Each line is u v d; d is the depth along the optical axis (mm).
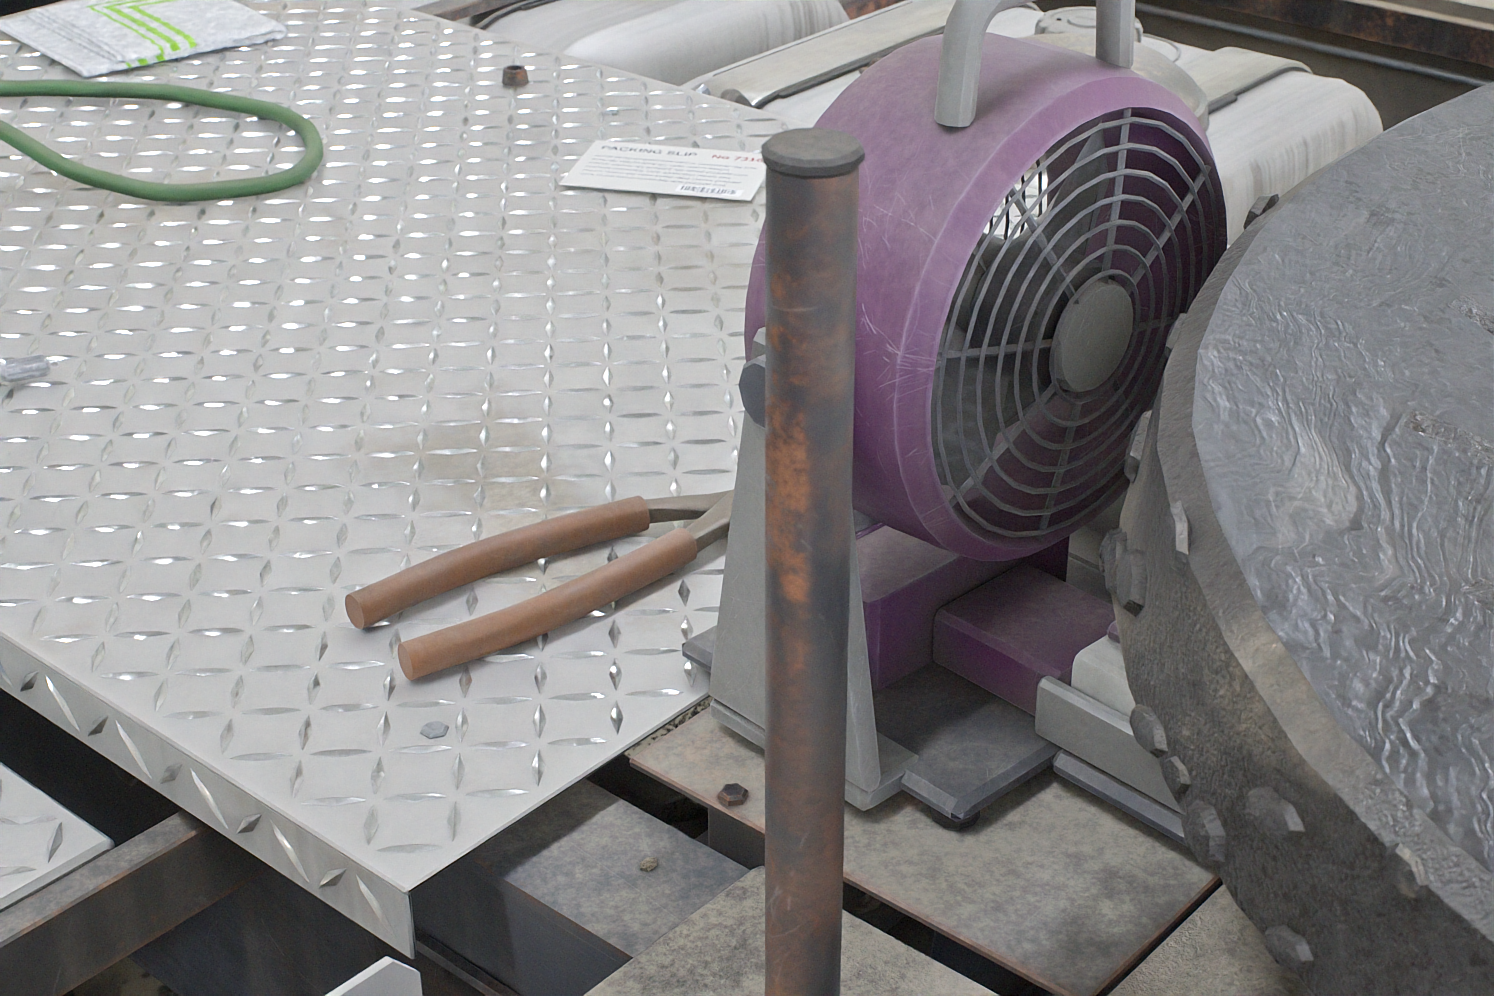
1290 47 6311
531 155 1956
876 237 1019
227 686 1223
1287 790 751
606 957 1083
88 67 2138
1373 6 6022
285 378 1563
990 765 1126
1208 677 796
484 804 1128
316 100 2087
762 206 1848
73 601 1301
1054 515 1156
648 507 1361
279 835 1132
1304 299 959
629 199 1863
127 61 2153
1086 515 1157
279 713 1200
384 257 1754
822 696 837
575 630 1273
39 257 1756
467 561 1302
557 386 1551
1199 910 1060
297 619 1284
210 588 1314
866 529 1245
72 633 1271
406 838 1104
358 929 1245
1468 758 734
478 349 1604
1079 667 1122
